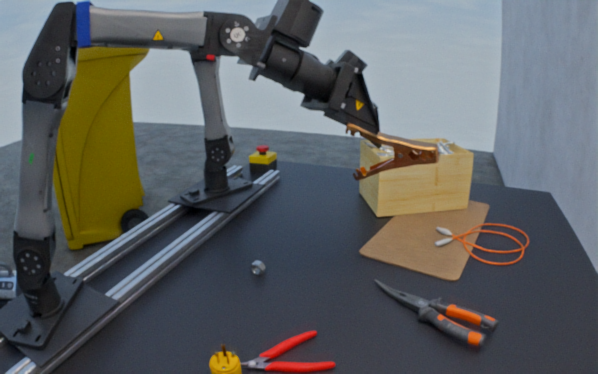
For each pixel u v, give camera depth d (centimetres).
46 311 46.1
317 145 440.2
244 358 48.9
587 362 39.8
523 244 75.4
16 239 41.5
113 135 207.9
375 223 88.5
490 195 102.9
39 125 39.1
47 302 46.2
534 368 41.8
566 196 142.6
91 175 207.7
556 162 163.3
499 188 108.0
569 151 143.5
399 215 91.3
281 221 90.2
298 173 122.4
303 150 420.7
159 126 565.5
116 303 53.4
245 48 46.6
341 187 110.5
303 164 131.1
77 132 194.4
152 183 327.3
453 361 46.2
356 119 56.6
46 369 40.0
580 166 127.6
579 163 129.1
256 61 47.7
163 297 61.4
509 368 43.0
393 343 51.1
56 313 47.3
